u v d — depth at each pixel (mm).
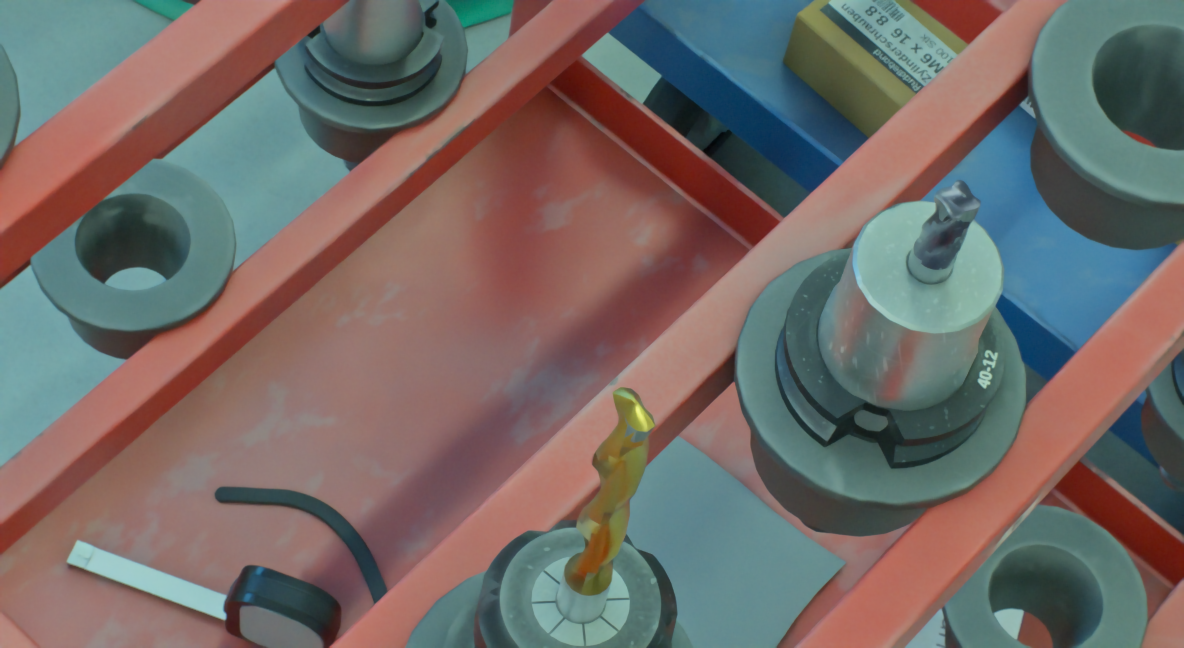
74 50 1856
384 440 1546
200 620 1483
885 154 855
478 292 1599
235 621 1463
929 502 794
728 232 1637
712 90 1658
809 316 795
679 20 1706
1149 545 1548
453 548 775
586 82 1642
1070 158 857
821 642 774
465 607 740
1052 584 1167
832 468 794
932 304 750
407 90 1215
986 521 798
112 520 1505
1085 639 1131
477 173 1637
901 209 764
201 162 1825
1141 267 1657
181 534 1506
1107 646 1130
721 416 1577
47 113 1830
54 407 1728
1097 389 823
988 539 796
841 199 845
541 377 1576
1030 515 1155
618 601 690
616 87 1624
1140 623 1136
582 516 641
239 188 1819
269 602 1435
